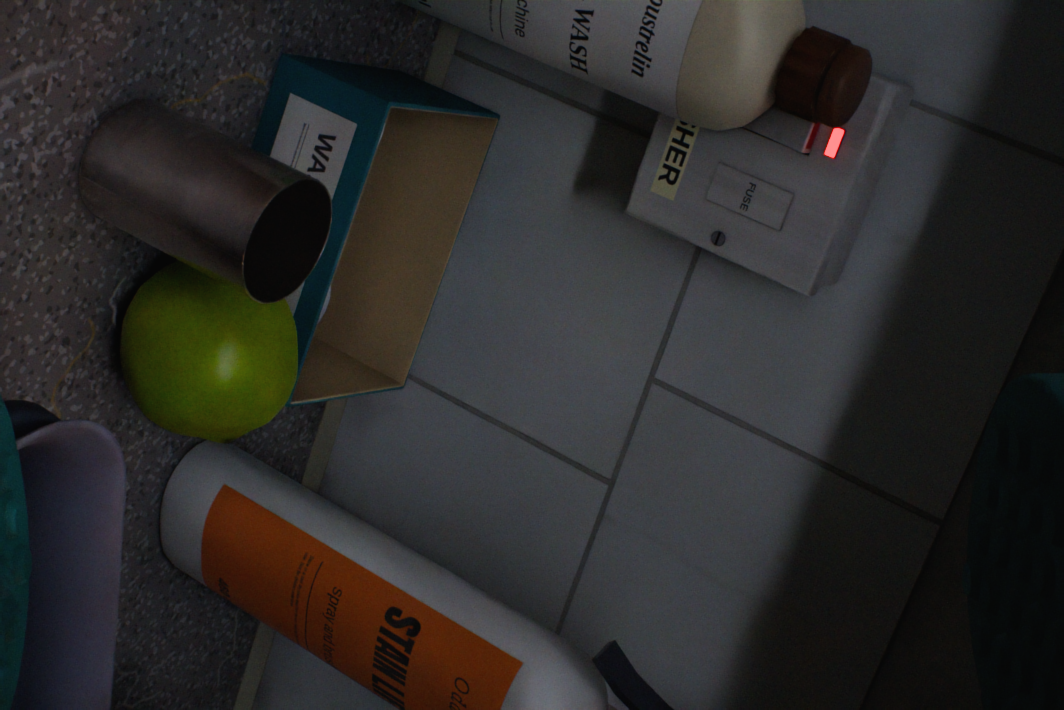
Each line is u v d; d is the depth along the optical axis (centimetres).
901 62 66.7
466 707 66.8
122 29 58.8
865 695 71.0
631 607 75.9
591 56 63.6
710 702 74.6
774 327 70.7
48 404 64.1
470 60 76.2
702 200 67.6
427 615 67.4
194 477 72.4
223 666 84.6
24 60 55.5
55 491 45.3
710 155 67.2
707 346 72.4
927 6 65.9
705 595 74.0
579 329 75.3
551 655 66.0
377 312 76.0
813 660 71.9
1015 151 65.0
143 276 65.7
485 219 76.9
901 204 67.4
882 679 71.3
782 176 65.8
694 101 62.0
